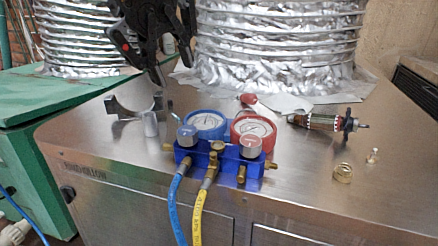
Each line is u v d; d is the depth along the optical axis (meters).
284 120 0.547
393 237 0.298
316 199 0.331
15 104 0.755
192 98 0.661
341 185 0.357
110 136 0.477
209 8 0.735
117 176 0.433
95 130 0.498
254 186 0.353
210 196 0.373
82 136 0.476
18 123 0.684
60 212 0.874
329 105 0.626
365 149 0.443
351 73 0.796
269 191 0.344
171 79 0.815
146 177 0.403
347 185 0.357
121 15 0.268
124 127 0.511
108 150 0.433
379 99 0.666
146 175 0.401
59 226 0.897
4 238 0.854
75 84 1.026
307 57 0.684
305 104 0.581
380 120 0.551
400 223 0.297
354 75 0.802
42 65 1.262
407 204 0.324
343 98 0.666
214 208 0.387
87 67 1.111
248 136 0.365
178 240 0.320
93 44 1.073
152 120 0.464
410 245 0.296
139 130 0.500
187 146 0.376
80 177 0.474
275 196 0.335
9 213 0.978
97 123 0.526
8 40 2.032
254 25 0.664
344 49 0.723
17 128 0.709
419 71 1.018
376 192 0.344
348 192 0.344
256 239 0.388
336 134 0.491
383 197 0.335
